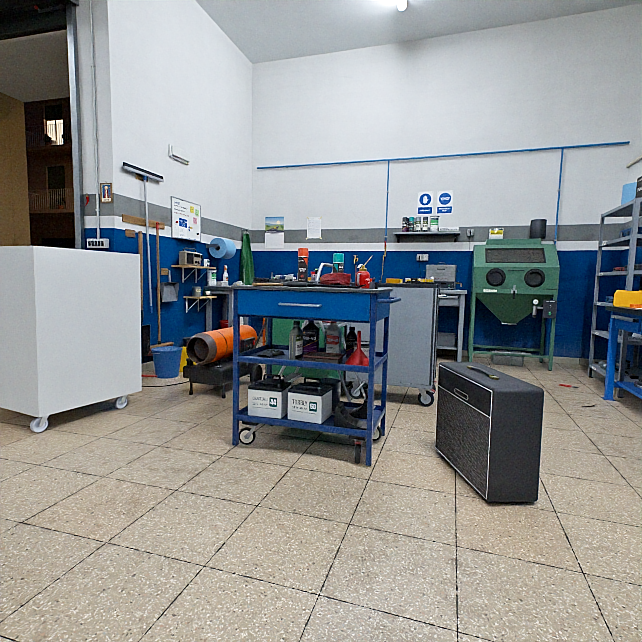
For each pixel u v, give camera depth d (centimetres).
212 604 127.4
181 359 433.0
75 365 272.0
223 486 198.2
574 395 380.0
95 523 167.6
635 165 483.4
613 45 497.8
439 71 554.3
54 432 262.7
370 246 597.3
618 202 506.6
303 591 133.2
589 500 194.9
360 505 184.2
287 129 621.2
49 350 257.3
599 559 153.6
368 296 213.2
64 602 127.8
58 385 263.4
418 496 193.2
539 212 531.6
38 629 118.4
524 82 526.6
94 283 279.8
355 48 582.5
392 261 589.7
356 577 140.0
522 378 443.2
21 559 146.6
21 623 120.4
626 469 229.3
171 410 309.3
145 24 419.3
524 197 535.3
